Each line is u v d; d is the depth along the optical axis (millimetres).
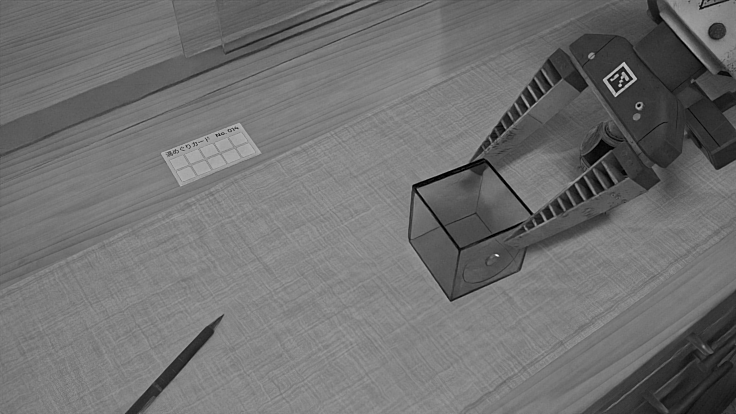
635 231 684
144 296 631
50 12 917
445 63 852
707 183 726
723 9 483
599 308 627
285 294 634
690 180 729
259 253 663
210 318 617
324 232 679
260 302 628
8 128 768
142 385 575
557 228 578
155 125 778
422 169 734
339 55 860
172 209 697
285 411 560
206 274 647
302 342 602
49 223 686
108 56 857
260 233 678
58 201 705
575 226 687
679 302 633
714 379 848
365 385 577
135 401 565
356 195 711
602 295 636
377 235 679
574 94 611
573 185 560
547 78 606
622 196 543
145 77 825
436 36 887
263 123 781
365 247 669
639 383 782
